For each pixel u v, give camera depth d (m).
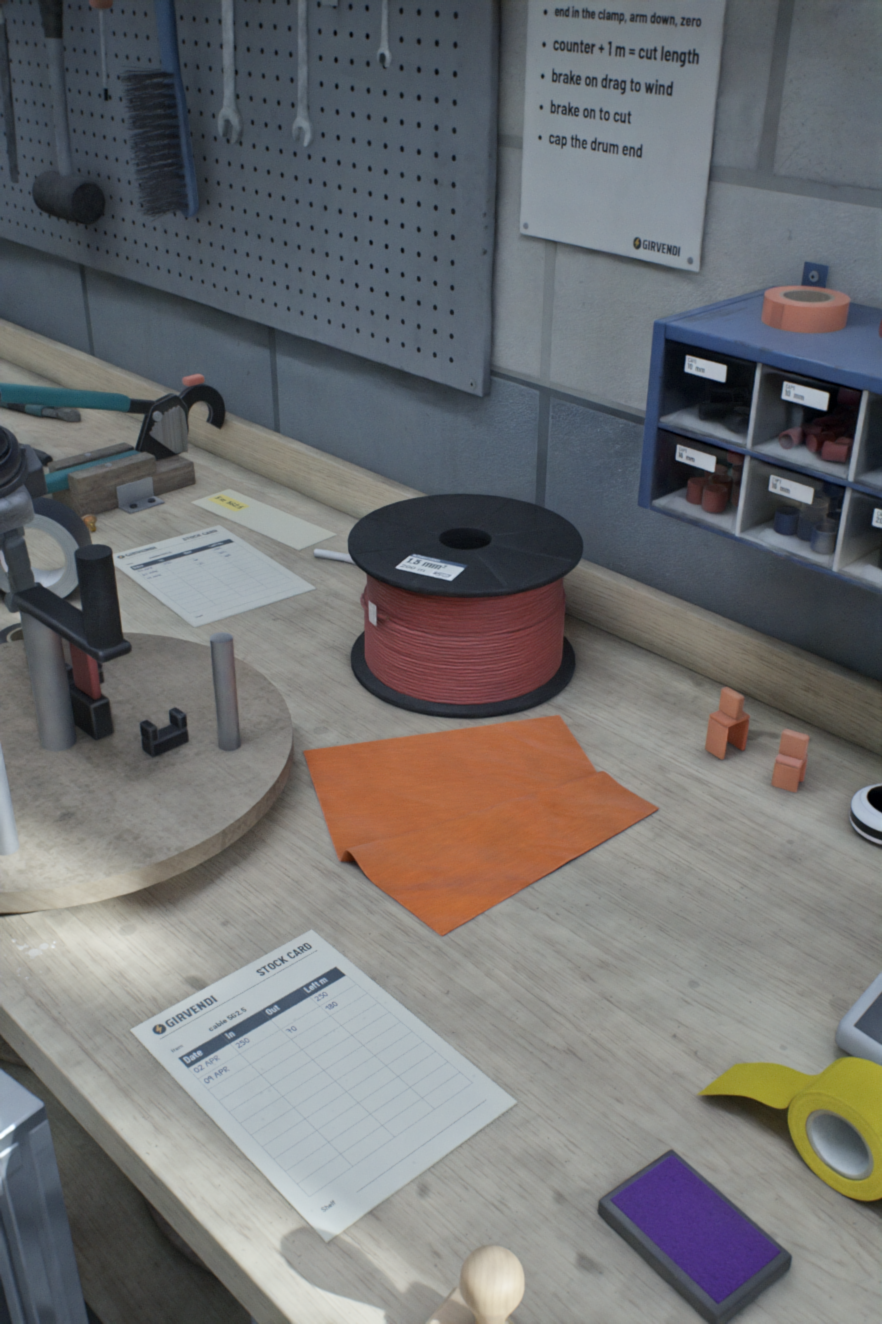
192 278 1.674
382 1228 0.733
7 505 1.079
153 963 0.916
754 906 0.974
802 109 1.022
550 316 1.284
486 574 1.161
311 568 1.468
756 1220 0.739
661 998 0.890
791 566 1.176
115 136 1.692
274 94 1.440
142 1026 0.862
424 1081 0.824
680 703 1.223
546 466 1.357
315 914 0.962
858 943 0.939
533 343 1.311
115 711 1.116
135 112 1.642
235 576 1.446
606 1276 0.708
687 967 0.917
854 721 1.156
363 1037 0.855
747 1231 0.718
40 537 1.534
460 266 1.323
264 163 1.492
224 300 1.640
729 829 1.055
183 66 1.540
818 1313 0.690
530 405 1.341
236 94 1.486
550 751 1.148
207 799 1.007
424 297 1.376
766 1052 0.849
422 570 1.165
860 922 0.959
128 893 0.981
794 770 1.090
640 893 0.985
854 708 1.152
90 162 1.756
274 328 1.615
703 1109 0.808
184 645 1.217
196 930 0.946
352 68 1.339
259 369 1.666
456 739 1.165
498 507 1.292
